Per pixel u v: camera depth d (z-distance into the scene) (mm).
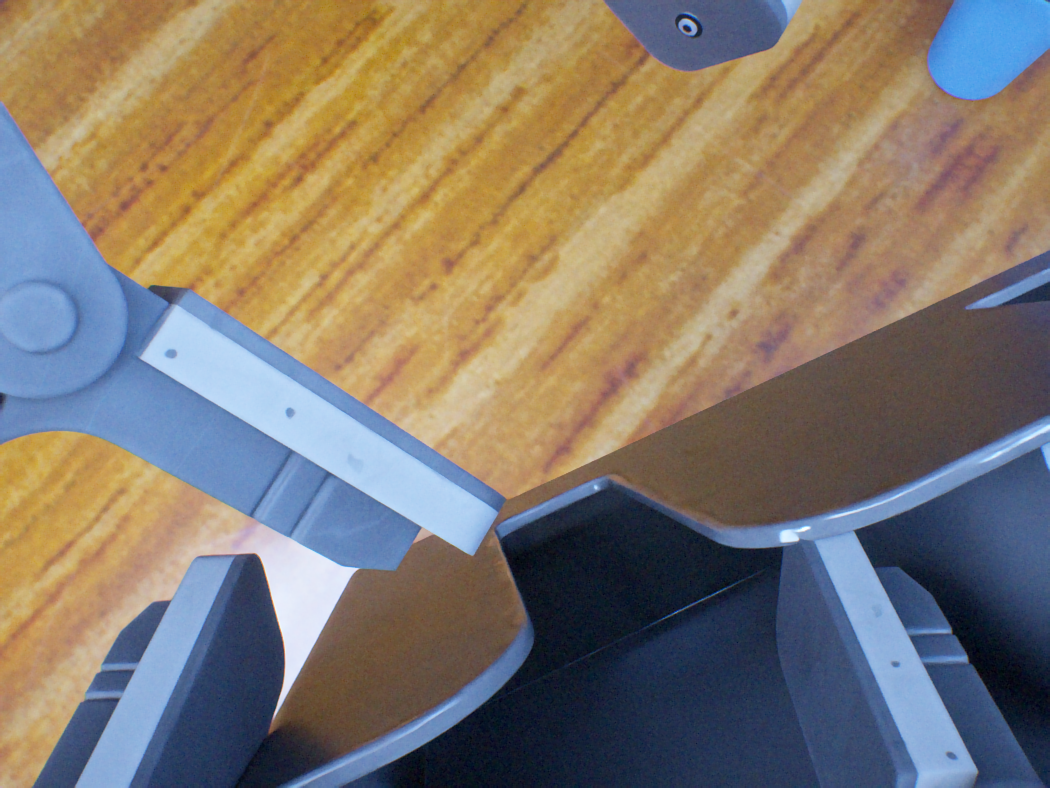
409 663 112
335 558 82
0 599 479
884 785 78
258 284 513
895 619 90
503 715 189
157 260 519
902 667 84
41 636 473
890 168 513
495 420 489
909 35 531
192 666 90
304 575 475
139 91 544
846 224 506
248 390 72
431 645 115
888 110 521
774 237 506
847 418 137
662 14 106
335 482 81
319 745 97
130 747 81
